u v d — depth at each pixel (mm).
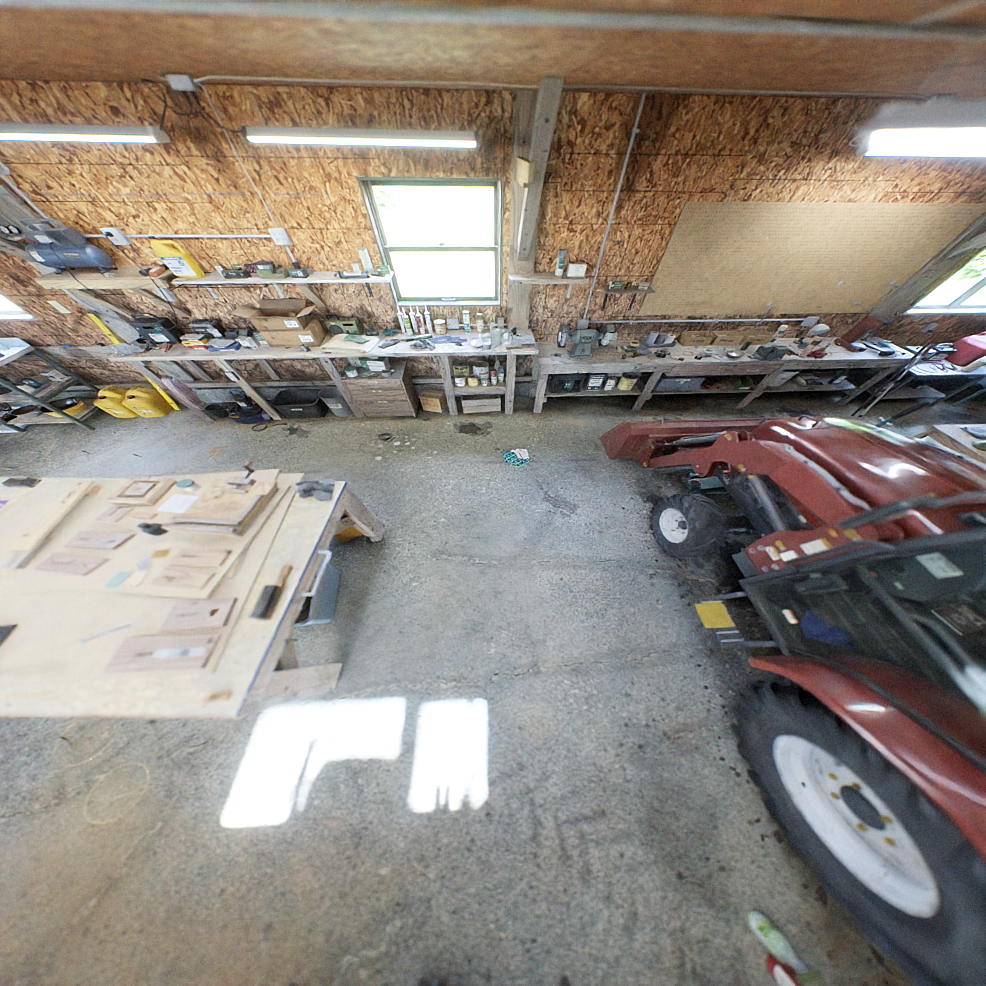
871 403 3700
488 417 3583
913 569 1255
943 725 1010
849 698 1105
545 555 2415
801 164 2136
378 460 3095
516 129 1888
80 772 1575
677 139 1996
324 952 1237
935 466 1362
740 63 1069
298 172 2043
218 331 2794
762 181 2207
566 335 2839
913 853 1054
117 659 1115
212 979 1195
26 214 2140
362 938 1260
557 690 1829
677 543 2231
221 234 2321
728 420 2683
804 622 1532
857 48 872
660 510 2403
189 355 2696
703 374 3185
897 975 1215
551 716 1747
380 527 2265
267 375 3518
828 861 1215
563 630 2051
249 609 1263
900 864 1104
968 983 850
